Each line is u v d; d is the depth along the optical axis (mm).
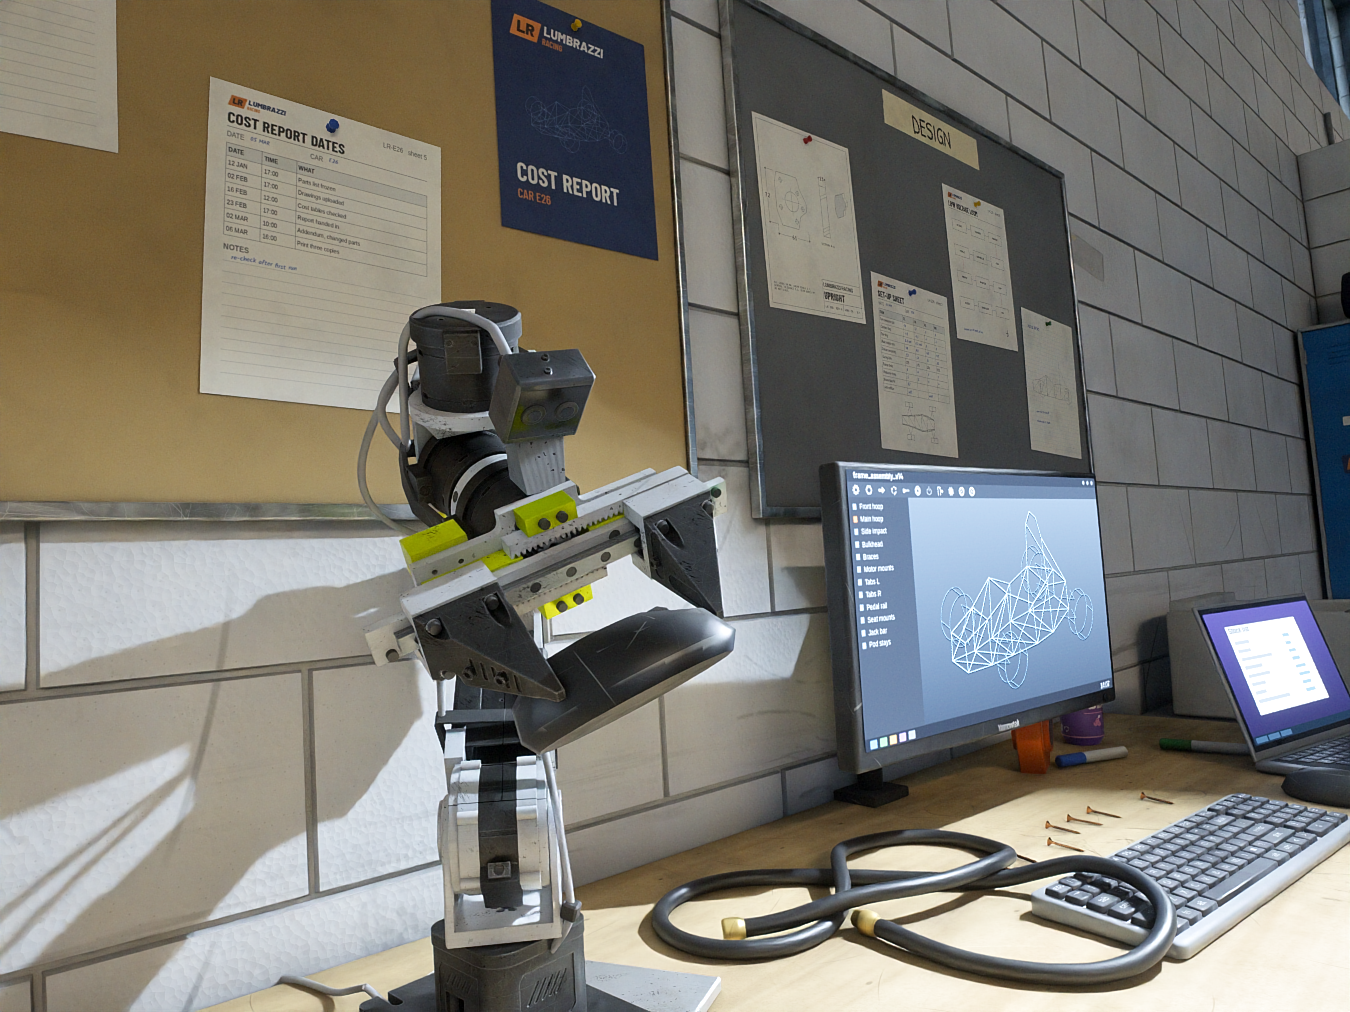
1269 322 2863
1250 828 877
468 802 557
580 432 945
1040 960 672
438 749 818
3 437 611
